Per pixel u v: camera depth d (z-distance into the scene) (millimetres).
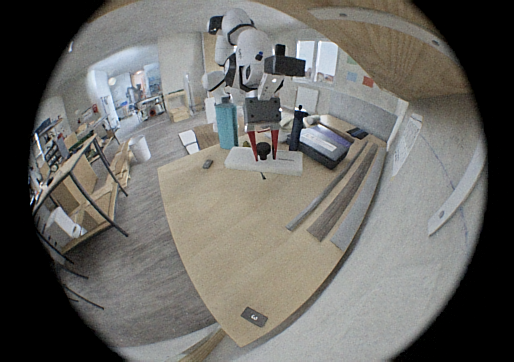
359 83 2009
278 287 188
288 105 3881
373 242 169
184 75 2785
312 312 135
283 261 227
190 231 266
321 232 268
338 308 95
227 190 365
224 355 95
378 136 752
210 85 615
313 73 2803
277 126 277
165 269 702
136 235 850
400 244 87
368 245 180
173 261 765
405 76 112
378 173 433
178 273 703
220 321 133
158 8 582
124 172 1382
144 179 1404
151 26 1023
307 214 306
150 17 714
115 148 2128
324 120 887
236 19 255
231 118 432
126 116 4832
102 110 2021
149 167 1593
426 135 123
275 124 277
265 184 386
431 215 55
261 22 1985
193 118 3137
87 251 484
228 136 482
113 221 681
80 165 851
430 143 102
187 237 254
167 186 365
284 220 299
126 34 776
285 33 2547
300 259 229
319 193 362
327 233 266
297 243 256
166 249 825
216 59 534
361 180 400
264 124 272
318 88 2860
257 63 174
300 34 2289
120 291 413
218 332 246
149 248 795
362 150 570
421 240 54
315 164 466
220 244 251
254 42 202
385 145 677
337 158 423
